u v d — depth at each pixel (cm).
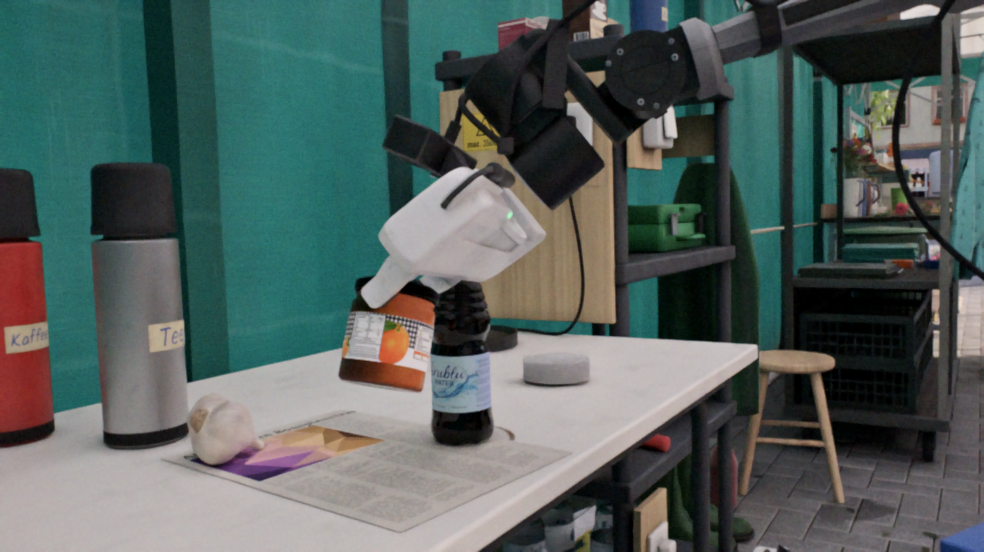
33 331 76.9
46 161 106.1
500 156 142.8
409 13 171.3
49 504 59.7
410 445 72.2
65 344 108.1
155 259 73.5
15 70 101.7
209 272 116.6
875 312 424.4
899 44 319.9
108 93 112.8
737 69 404.1
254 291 135.6
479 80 56.9
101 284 72.8
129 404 73.2
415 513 55.4
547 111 56.8
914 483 277.6
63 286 108.0
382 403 89.5
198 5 114.6
